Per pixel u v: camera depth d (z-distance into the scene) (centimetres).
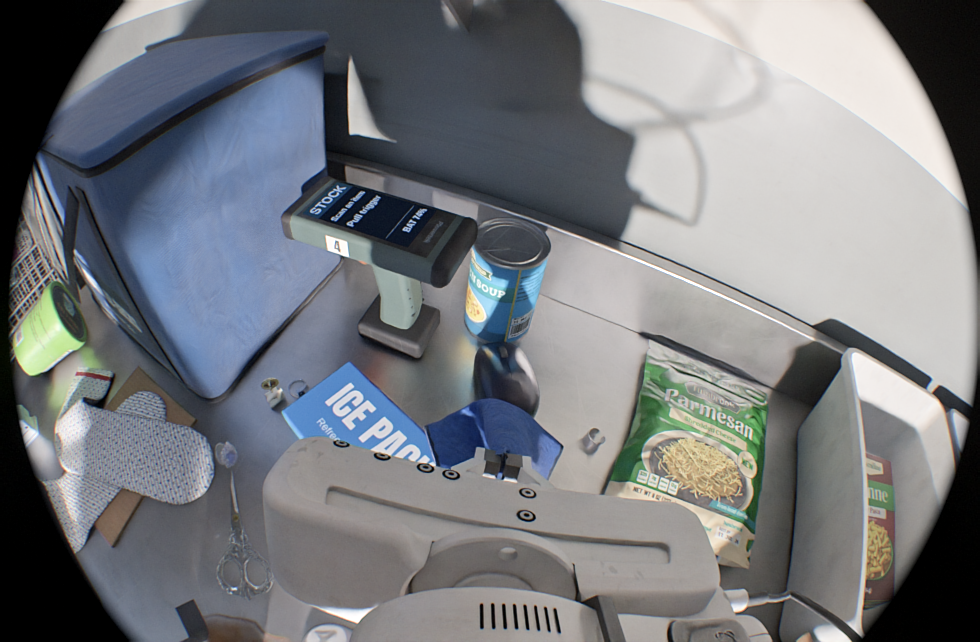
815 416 38.9
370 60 41.3
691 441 38.0
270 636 24.0
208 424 35.6
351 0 36.3
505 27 34.3
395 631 8.2
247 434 35.9
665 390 42.6
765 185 34.4
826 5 19.9
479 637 7.7
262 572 27.7
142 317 29.0
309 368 41.9
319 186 37.8
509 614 8.5
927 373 35.3
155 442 31.7
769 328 41.9
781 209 35.1
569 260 47.5
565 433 40.8
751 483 35.8
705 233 40.9
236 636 23.1
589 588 12.9
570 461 38.9
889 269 31.8
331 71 43.8
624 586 13.1
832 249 34.6
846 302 37.2
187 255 28.0
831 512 28.2
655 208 41.6
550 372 45.4
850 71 22.6
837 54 22.4
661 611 12.8
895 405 35.3
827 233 33.9
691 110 33.2
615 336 49.8
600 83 35.1
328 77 44.5
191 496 30.0
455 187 48.3
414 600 9.2
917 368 35.9
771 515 35.6
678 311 46.0
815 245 35.4
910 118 21.4
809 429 39.4
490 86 39.3
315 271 47.3
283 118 32.3
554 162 42.7
